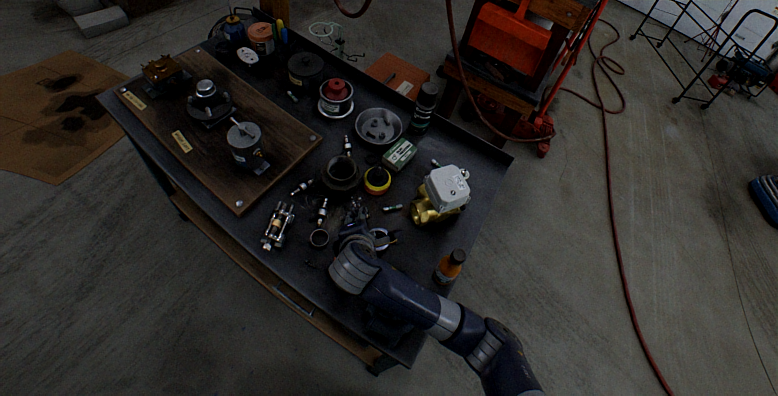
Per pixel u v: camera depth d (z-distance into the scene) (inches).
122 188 53.19
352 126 41.52
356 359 45.04
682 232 79.77
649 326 58.47
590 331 56.11
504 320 55.33
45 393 35.55
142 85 35.48
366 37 111.37
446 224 34.64
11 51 67.63
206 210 28.32
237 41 46.43
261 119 37.53
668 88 139.05
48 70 66.21
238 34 45.19
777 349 59.98
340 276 18.28
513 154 88.55
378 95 46.83
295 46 45.53
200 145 32.49
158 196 54.57
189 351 39.73
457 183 31.62
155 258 46.87
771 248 81.15
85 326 39.19
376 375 43.64
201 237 52.04
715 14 183.58
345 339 40.47
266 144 35.26
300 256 28.04
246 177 31.60
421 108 39.74
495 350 19.40
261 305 47.14
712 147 113.50
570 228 74.49
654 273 68.68
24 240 44.19
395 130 42.03
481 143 42.94
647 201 86.07
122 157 57.44
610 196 83.73
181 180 29.59
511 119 80.76
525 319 56.15
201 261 49.07
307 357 43.39
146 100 34.18
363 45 107.73
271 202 31.17
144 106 33.49
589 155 95.12
